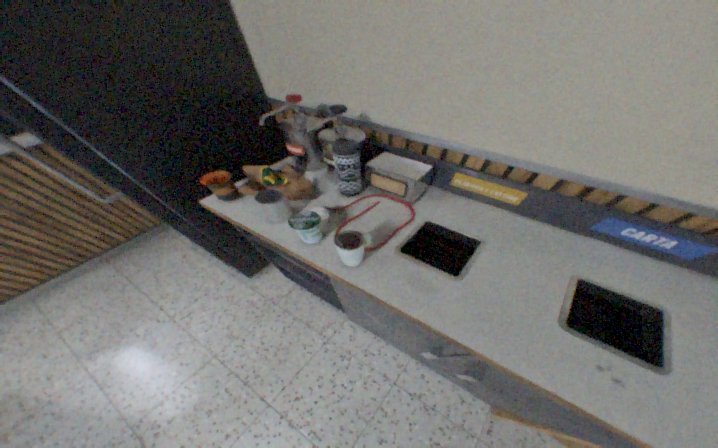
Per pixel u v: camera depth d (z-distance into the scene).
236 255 1.284
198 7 0.624
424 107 0.619
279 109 0.661
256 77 0.835
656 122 0.420
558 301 0.515
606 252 0.604
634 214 0.543
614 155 0.489
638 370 0.425
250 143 0.964
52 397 1.098
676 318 0.489
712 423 0.375
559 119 0.489
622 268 0.572
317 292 1.367
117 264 1.600
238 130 0.895
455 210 0.713
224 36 0.700
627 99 0.416
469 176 0.686
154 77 0.637
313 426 1.025
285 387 1.122
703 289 0.533
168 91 0.675
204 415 1.052
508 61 0.459
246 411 1.061
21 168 1.083
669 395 0.400
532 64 0.444
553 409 0.492
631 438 0.366
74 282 1.507
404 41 0.524
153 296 1.441
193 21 0.632
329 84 0.717
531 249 0.611
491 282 0.546
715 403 0.392
